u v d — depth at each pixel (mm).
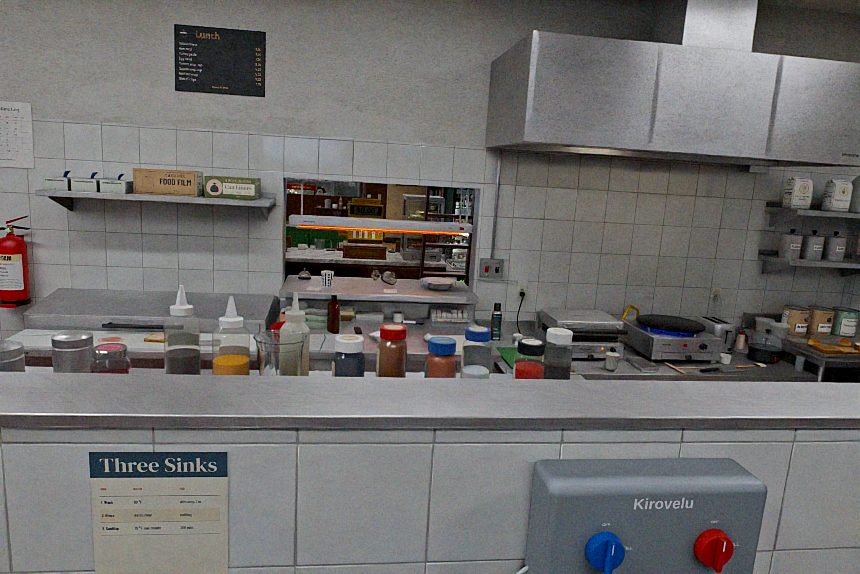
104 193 3156
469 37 3535
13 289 3314
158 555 882
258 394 931
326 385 987
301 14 3393
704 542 868
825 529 1034
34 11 3216
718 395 1052
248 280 3636
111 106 3355
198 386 948
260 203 3268
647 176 3838
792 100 2964
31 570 864
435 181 3669
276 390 952
